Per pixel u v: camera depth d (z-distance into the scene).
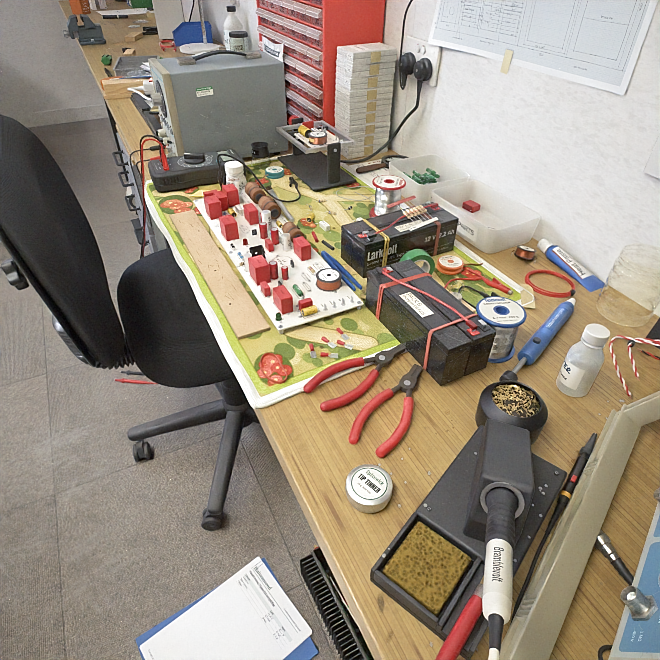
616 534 0.446
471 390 0.581
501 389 0.522
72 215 0.932
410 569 0.397
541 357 0.626
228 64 1.014
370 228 0.753
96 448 1.412
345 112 1.083
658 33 0.595
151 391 1.584
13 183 0.671
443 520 0.428
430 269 0.732
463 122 0.941
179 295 1.069
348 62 1.018
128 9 2.914
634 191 0.677
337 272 0.719
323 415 0.550
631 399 0.572
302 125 1.011
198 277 0.753
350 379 0.594
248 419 1.362
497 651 0.265
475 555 0.406
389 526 0.450
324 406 0.547
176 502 1.284
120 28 2.438
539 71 0.757
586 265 0.781
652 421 0.505
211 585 1.125
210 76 0.984
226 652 1.018
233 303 0.693
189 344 0.947
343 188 1.006
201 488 1.316
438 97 0.985
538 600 0.376
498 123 0.863
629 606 0.236
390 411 0.555
